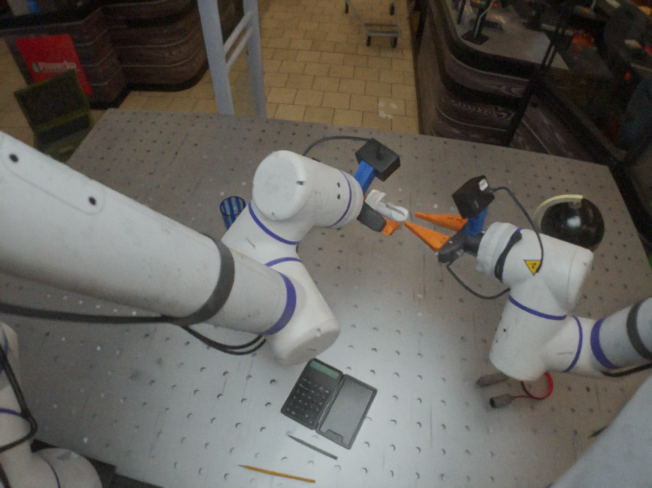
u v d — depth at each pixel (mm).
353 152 1212
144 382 761
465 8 1875
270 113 2676
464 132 2079
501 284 932
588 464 263
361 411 739
